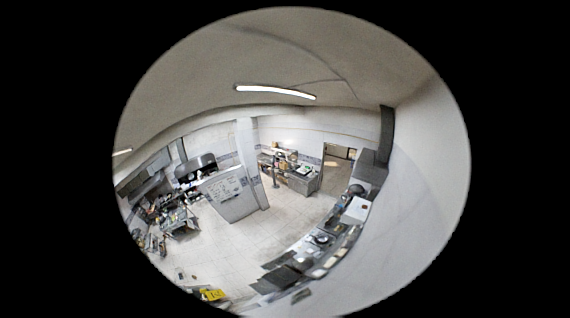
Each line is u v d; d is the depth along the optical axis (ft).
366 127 5.932
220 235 5.687
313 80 2.020
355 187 7.143
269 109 6.490
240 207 8.097
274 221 8.518
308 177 10.644
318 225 5.417
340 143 8.199
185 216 3.964
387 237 0.663
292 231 7.407
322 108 7.745
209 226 6.249
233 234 6.321
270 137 14.570
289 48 0.409
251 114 5.711
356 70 0.768
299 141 11.301
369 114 5.199
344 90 2.494
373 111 4.803
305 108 8.865
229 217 7.306
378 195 3.417
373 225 1.878
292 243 6.132
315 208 9.945
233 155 14.296
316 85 2.488
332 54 0.449
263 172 16.342
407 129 1.209
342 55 0.390
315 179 11.165
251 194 8.703
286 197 11.777
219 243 4.656
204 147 10.254
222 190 6.382
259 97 4.037
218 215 8.172
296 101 6.147
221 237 5.490
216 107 3.624
